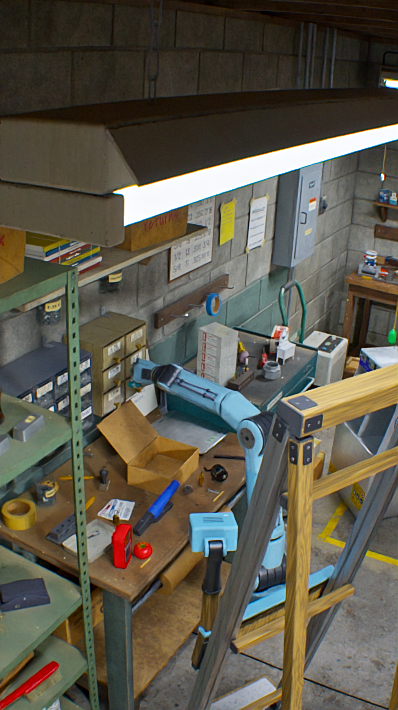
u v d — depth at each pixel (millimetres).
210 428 2816
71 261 1943
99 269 2038
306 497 1315
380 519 1776
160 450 2663
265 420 1837
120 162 417
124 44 2236
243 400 1906
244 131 522
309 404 1271
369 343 5410
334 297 5219
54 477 2499
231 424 1895
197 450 2565
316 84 3852
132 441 2527
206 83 2783
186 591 2863
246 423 1837
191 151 452
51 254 1834
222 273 3394
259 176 616
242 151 506
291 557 1364
